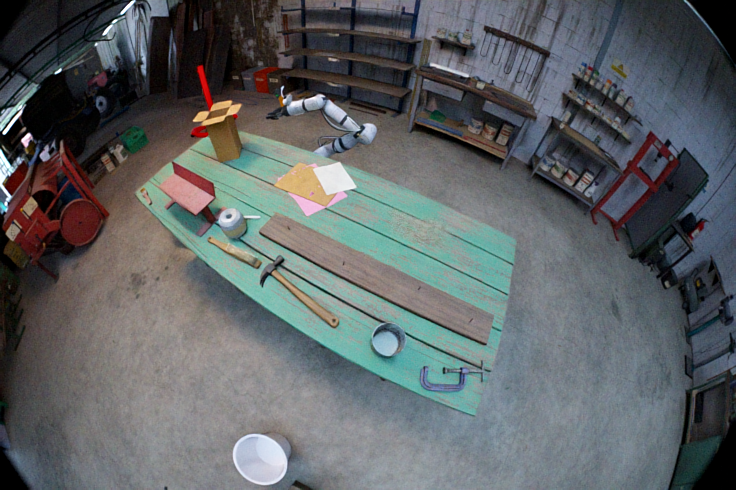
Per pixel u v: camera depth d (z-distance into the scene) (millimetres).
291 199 1013
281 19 2713
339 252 845
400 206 1029
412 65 2534
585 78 1473
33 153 1721
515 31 1651
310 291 777
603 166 2081
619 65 1103
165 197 991
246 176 1093
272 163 1158
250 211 961
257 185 1057
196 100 3563
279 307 736
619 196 2141
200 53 3291
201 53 3293
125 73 5698
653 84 887
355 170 1153
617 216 2329
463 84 2066
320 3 2327
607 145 1869
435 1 1811
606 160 1705
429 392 609
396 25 2273
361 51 2778
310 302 731
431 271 851
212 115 1022
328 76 3039
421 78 2261
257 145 1258
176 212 937
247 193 1023
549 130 2299
